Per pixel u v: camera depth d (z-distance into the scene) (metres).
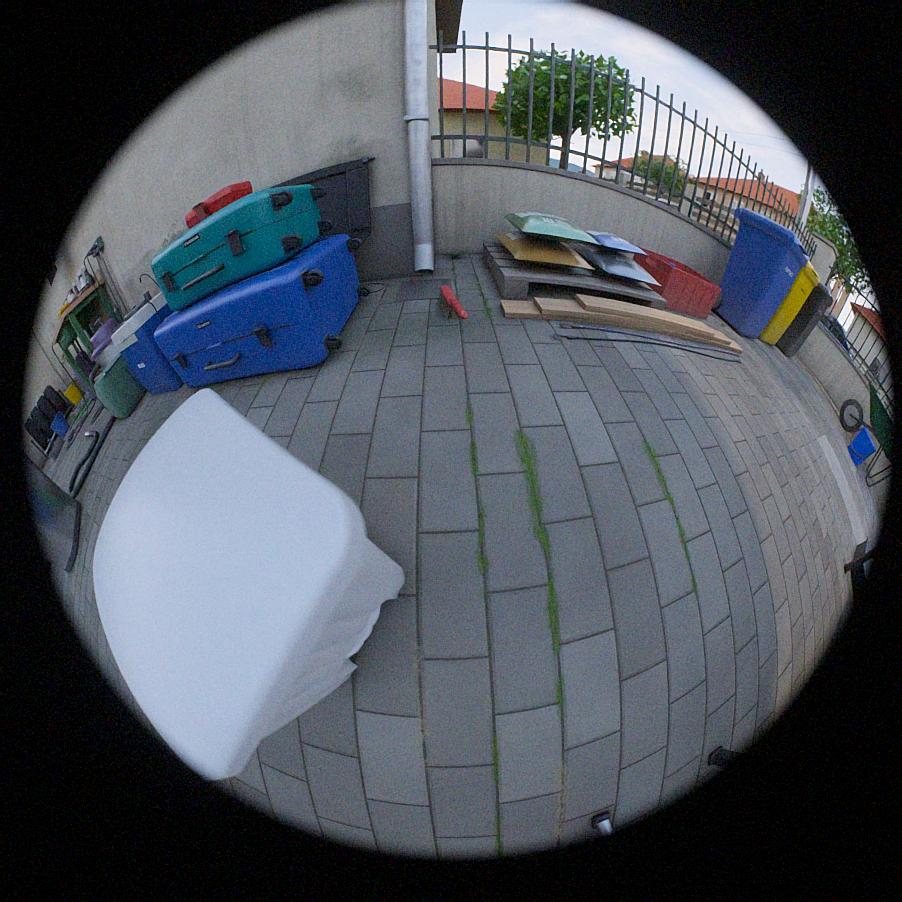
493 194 1.016
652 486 0.410
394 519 0.391
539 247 0.801
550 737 0.158
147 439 0.474
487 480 0.435
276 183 0.575
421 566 0.345
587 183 0.901
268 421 0.520
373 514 0.395
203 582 0.073
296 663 0.074
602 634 0.259
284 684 0.064
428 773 0.122
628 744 0.113
